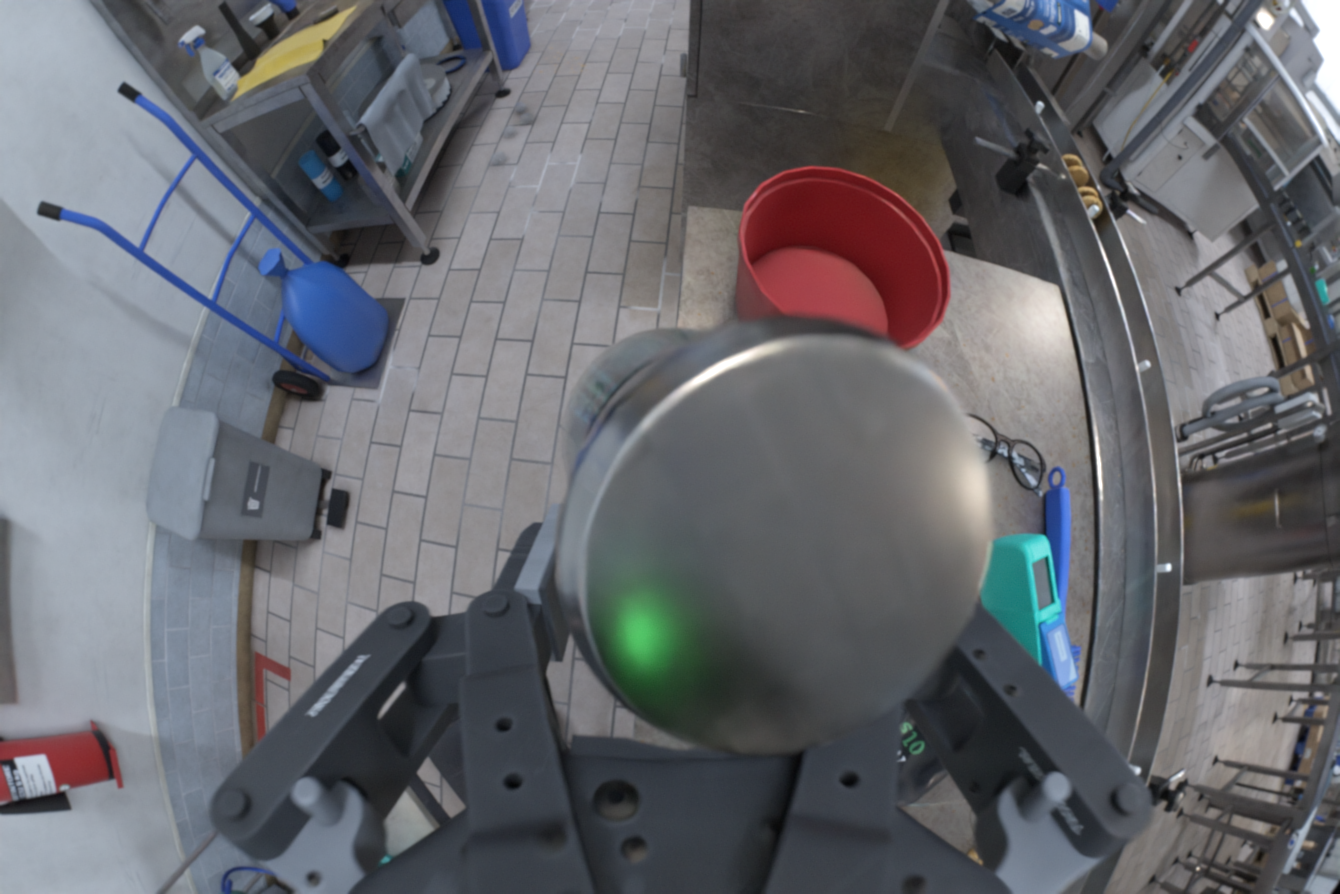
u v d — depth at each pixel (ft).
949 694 0.235
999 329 1.295
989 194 1.822
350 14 2.363
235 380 3.626
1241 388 2.251
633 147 5.209
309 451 4.301
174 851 1.547
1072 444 1.187
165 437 2.481
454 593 3.931
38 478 1.279
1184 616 3.404
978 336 1.288
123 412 2.210
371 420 4.371
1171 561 0.961
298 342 4.577
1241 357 4.444
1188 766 2.621
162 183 2.120
